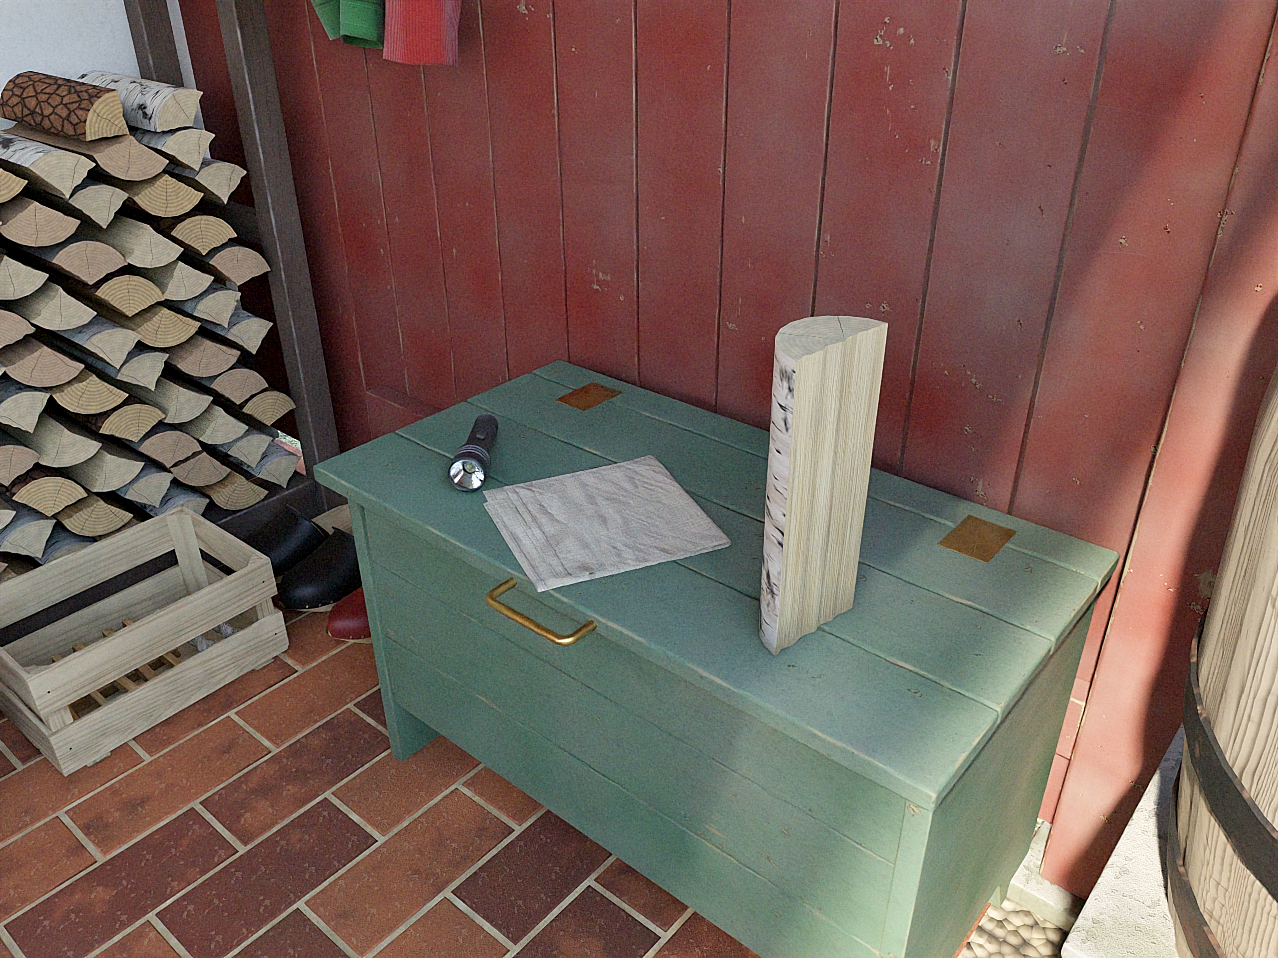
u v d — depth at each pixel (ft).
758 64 3.458
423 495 3.451
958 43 3.019
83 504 5.026
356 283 5.570
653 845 3.350
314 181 5.455
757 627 2.812
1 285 4.445
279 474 5.866
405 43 3.826
